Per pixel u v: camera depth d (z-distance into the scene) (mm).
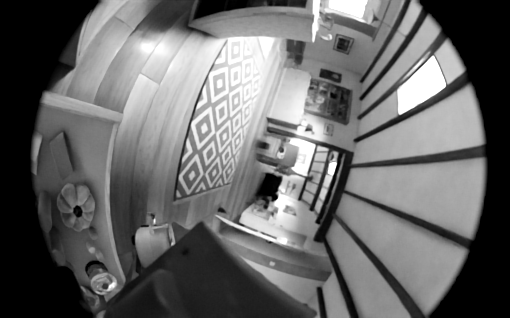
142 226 111
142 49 417
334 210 3172
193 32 663
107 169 188
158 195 954
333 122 3290
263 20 549
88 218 117
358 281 1144
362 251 1460
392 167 1447
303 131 3468
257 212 4016
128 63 389
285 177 8541
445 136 447
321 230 3214
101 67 243
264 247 2495
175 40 582
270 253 2331
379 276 848
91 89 248
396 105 1434
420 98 1059
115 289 127
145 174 790
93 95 276
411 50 669
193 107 1065
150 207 882
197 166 1390
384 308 425
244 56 1439
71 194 80
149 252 89
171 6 354
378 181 1751
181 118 983
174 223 124
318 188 6440
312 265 2137
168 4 324
